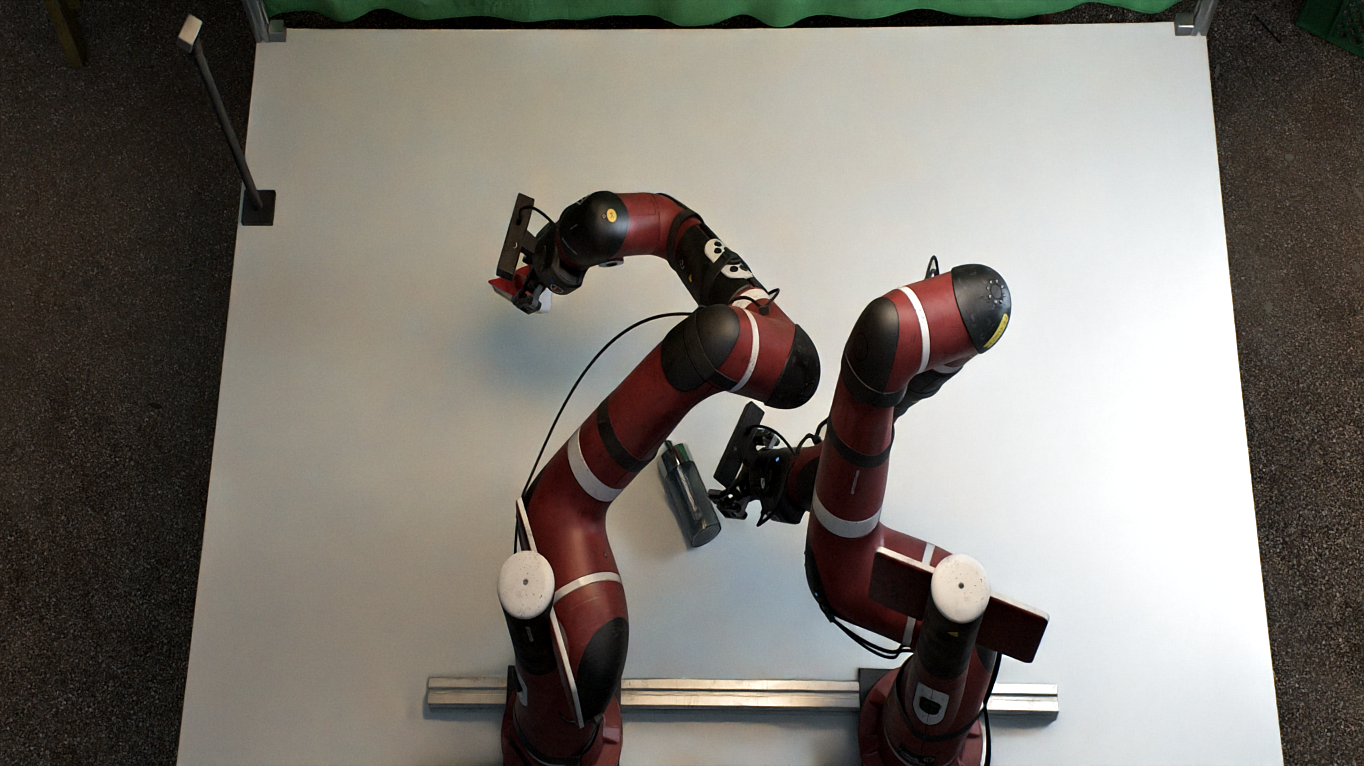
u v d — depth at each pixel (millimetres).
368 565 3237
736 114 3539
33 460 4220
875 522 2718
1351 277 4276
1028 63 3556
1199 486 3241
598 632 2741
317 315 3414
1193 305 3364
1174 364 3325
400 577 3228
